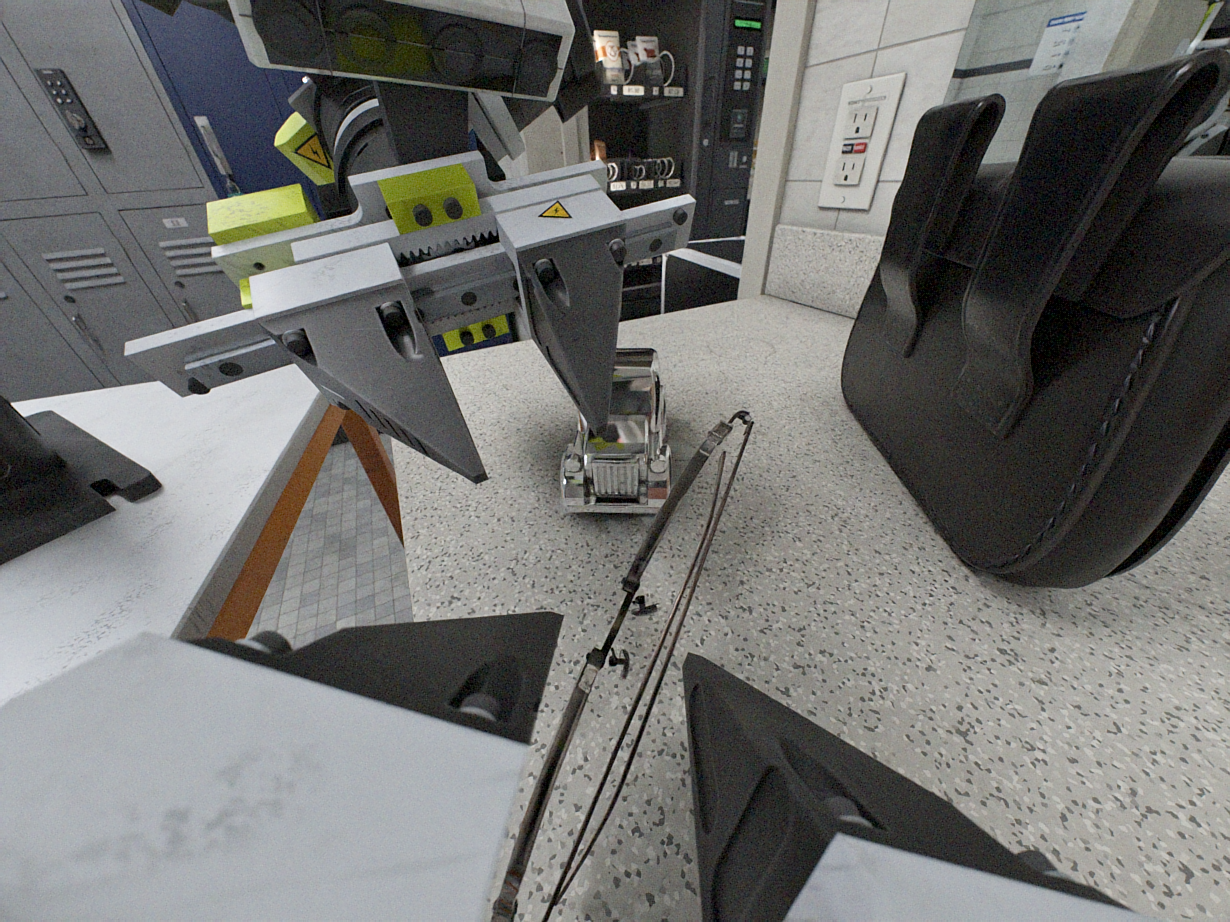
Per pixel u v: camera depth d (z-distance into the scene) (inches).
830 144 18.65
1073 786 4.89
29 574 7.58
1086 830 4.56
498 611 7.26
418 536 8.85
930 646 6.41
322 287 4.79
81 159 47.26
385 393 4.71
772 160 21.18
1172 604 6.80
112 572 7.55
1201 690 5.68
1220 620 6.52
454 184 5.14
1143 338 4.70
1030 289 5.50
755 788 2.37
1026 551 6.14
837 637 6.61
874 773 2.56
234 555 8.15
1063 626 6.58
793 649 6.48
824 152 19.16
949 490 7.86
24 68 42.37
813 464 10.39
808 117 19.31
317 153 8.40
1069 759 5.12
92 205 49.45
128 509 9.06
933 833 2.03
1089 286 5.21
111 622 6.66
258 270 5.31
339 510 62.11
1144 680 5.84
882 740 5.40
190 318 57.93
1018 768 5.07
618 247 5.59
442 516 9.34
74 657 6.16
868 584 7.40
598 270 5.51
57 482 9.35
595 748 5.47
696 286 64.10
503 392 14.52
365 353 4.74
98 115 46.19
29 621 6.72
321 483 67.90
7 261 48.60
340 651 2.08
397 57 4.56
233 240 5.12
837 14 16.90
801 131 19.82
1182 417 4.71
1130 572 7.36
